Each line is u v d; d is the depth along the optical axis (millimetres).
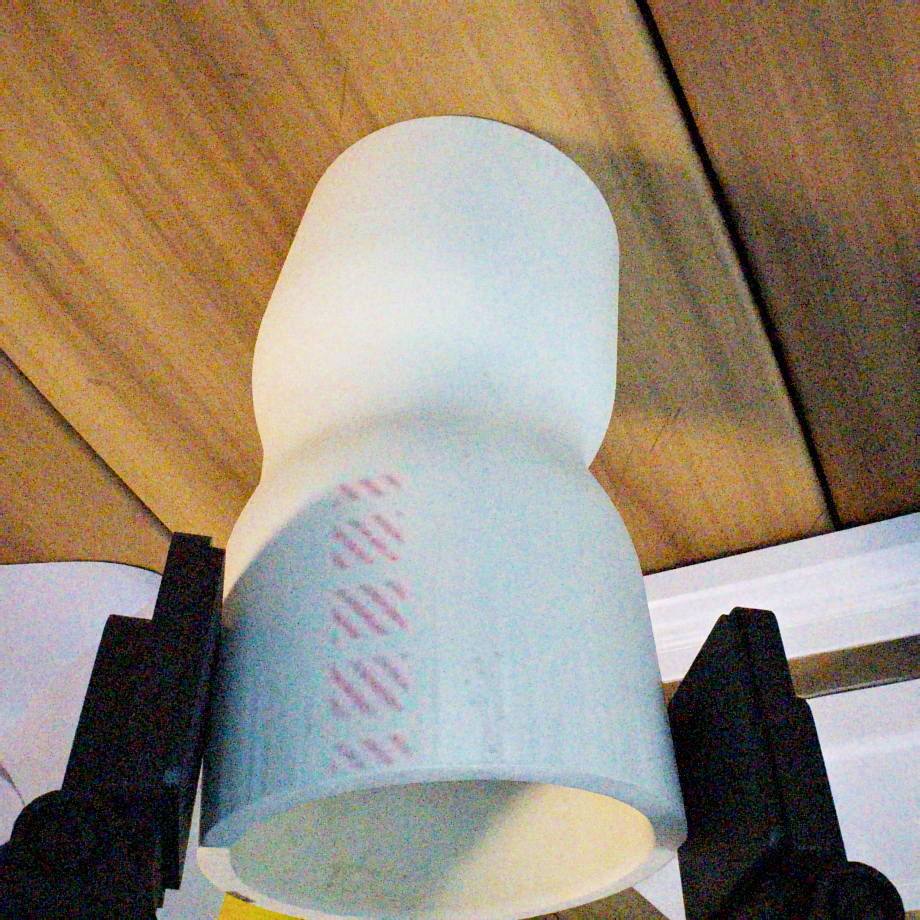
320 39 210
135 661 136
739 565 292
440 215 194
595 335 198
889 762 254
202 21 209
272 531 158
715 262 238
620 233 236
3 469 318
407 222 193
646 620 164
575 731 135
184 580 137
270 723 138
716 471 285
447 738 129
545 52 207
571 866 176
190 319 267
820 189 222
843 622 278
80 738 126
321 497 156
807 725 151
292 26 209
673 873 320
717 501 294
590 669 143
